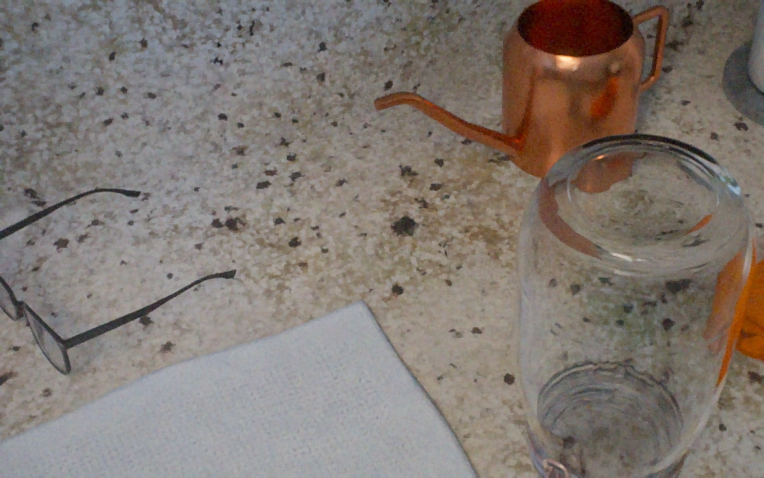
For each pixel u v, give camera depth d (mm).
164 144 853
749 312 659
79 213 829
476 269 744
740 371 656
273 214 808
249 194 829
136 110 821
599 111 752
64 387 695
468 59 902
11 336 734
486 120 874
